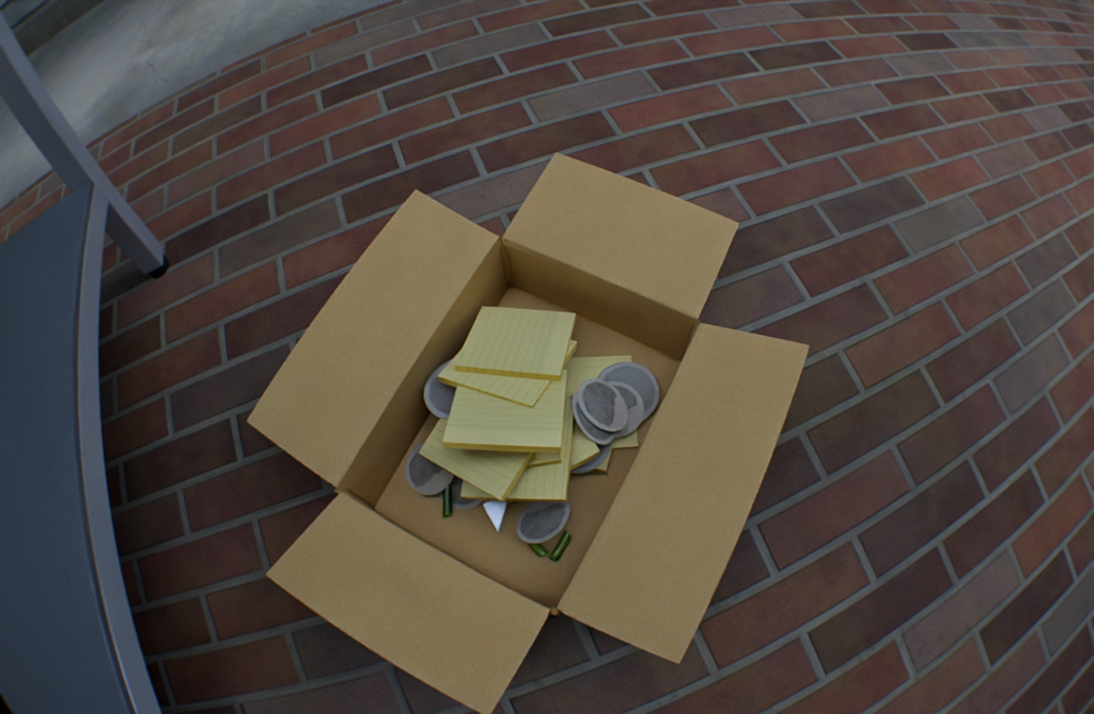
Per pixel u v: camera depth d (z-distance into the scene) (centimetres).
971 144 86.0
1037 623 51.2
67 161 49.8
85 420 42.7
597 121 84.8
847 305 71.2
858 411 65.0
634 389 63.4
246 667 52.1
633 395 63.2
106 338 70.1
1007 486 59.8
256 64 96.0
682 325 61.1
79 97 100.4
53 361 43.1
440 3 101.2
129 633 36.0
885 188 80.1
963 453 62.1
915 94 91.1
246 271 74.3
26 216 83.4
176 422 64.7
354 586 44.5
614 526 49.6
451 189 79.3
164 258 74.0
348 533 48.3
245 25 103.8
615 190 63.0
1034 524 57.2
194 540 58.2
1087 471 59.5
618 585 46.4
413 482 60.9
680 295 59.5
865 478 61.5
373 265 59.4
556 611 47.0
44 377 42.3
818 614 55.1
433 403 59.0
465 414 54.2
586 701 52.0
